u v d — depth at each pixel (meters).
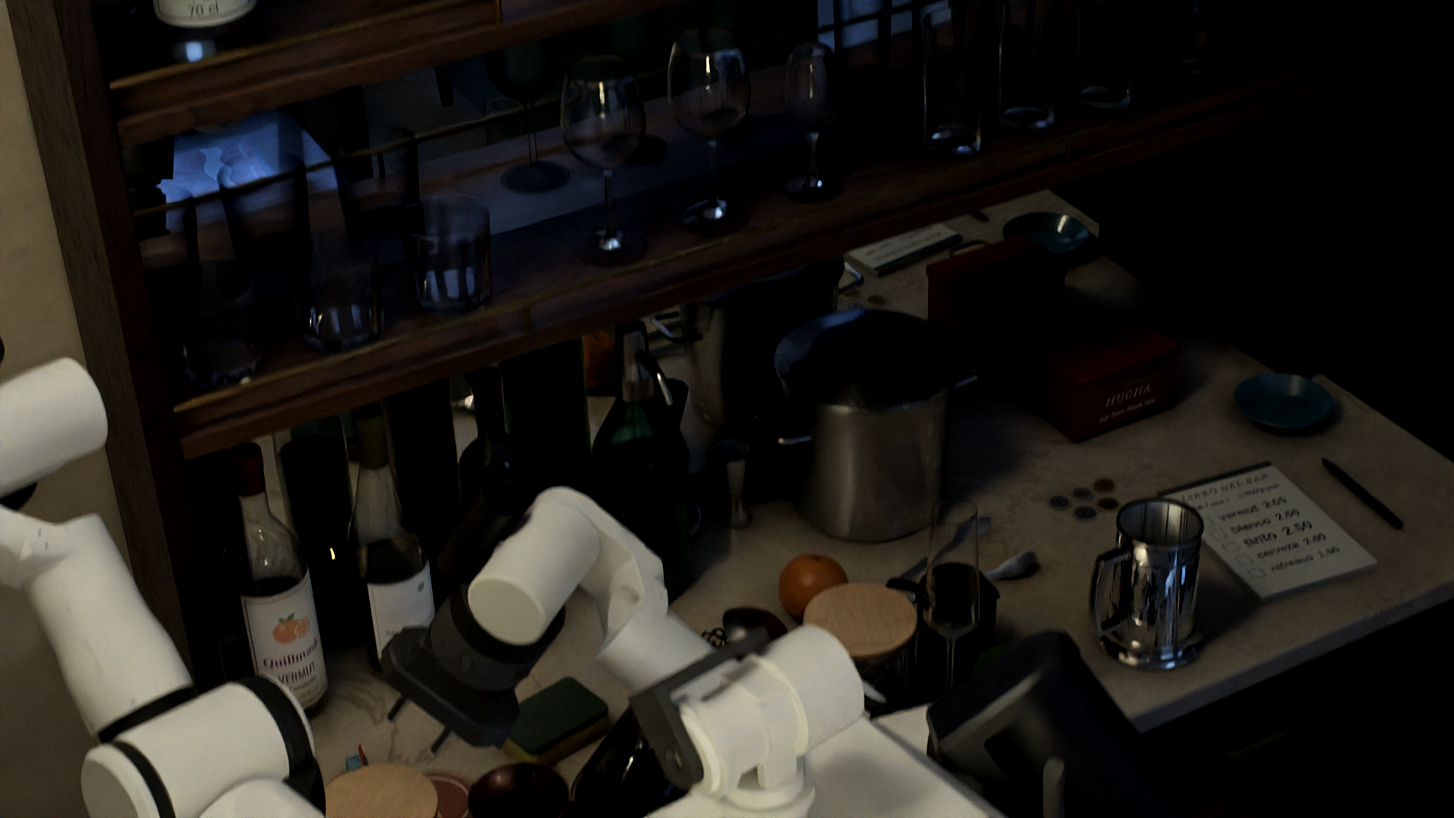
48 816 2.349
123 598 1.475
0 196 2.004
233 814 1.408
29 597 1.477
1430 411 2.622
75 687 1.463
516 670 1.795
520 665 1.790
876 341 2.392
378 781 1.959
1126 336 2.585
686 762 1.328
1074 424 2.547
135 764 1.400
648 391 2.235
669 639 1.735
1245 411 2.581
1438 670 2.477
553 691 2.196
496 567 1.702
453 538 1.764
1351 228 2.648
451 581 1.782
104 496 2.200
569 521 1.748
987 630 2.199
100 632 1.460
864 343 2.374
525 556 1.709
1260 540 2.386
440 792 2.125
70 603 1.462
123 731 1.455
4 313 2.059
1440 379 2.590
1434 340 2.580
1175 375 2.586
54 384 1.506
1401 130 2.526
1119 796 1.475
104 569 1.475
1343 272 2.684
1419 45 2.462
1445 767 2.580
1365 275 2.651
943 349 2.386
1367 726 2.479
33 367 2.098
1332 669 2.378
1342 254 2.676
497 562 1.708
